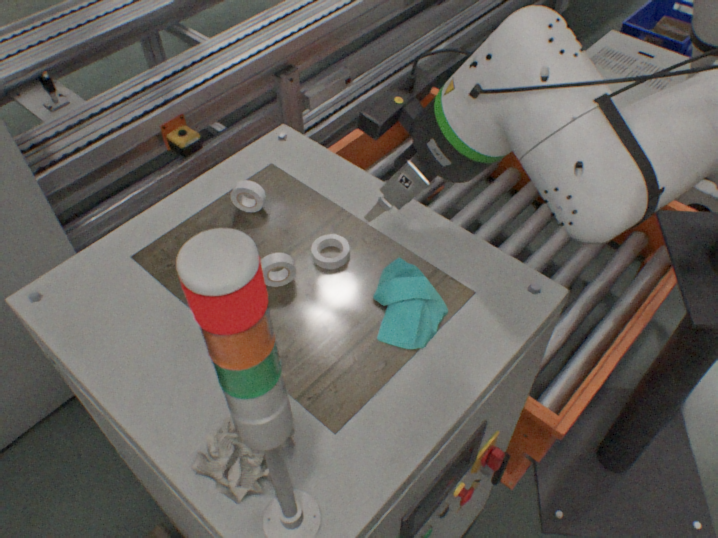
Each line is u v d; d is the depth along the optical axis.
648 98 0.601
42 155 1.727
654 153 0.556
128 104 1.873
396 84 0.729
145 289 0.972
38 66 2.070
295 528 0.724
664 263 1.945
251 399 0.464
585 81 0.543
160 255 1.014
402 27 2.523
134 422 0.824
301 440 0.803
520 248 2.018
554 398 1.643
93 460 1.890
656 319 2.190
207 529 0.808
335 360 0.877
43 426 1.967
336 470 0.776
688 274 1.172
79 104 2.011
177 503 0.956
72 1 2.279
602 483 1.802
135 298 0.960
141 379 0.866
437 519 1.142
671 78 2.715
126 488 1.831
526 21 0.566
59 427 1.963
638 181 0.552
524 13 0.572
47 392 1.907
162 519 1.771
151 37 2.616
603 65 2.670
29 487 1.839
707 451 1.871
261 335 0.417
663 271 1.938
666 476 1.811
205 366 0.878
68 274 0.995
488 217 2.536
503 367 0.869
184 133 1.853
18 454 1.907
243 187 1.034
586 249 1.984
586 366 1.711
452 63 2.942
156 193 1.967
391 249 1.013
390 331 0.902
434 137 0.670
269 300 0.949
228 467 0.762
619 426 1.688
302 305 0.942
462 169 0.683
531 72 0.562
